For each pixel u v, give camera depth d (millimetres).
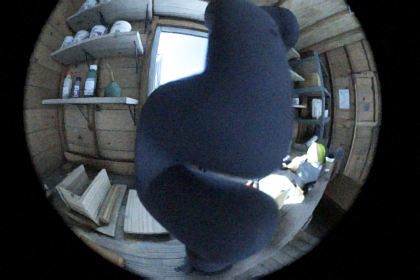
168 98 86
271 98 53
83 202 86
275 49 60
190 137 68
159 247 110
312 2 268
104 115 478
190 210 63
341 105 690
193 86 75
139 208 235
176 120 74
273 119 51
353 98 450
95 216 95
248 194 69
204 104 64
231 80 60
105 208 157
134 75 540
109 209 168
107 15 325
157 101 95
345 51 426
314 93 946
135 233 127
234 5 73
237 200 64
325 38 588
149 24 548
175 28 596
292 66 1000
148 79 556
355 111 413
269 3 538
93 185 173
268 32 62
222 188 80
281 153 52
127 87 528
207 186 85
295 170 432
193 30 636
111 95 353
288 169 495
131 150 534
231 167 58
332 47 640
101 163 407
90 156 423
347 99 571
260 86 54
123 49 410
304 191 249
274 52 59
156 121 90
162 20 535
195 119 65
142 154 107
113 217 155
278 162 53
